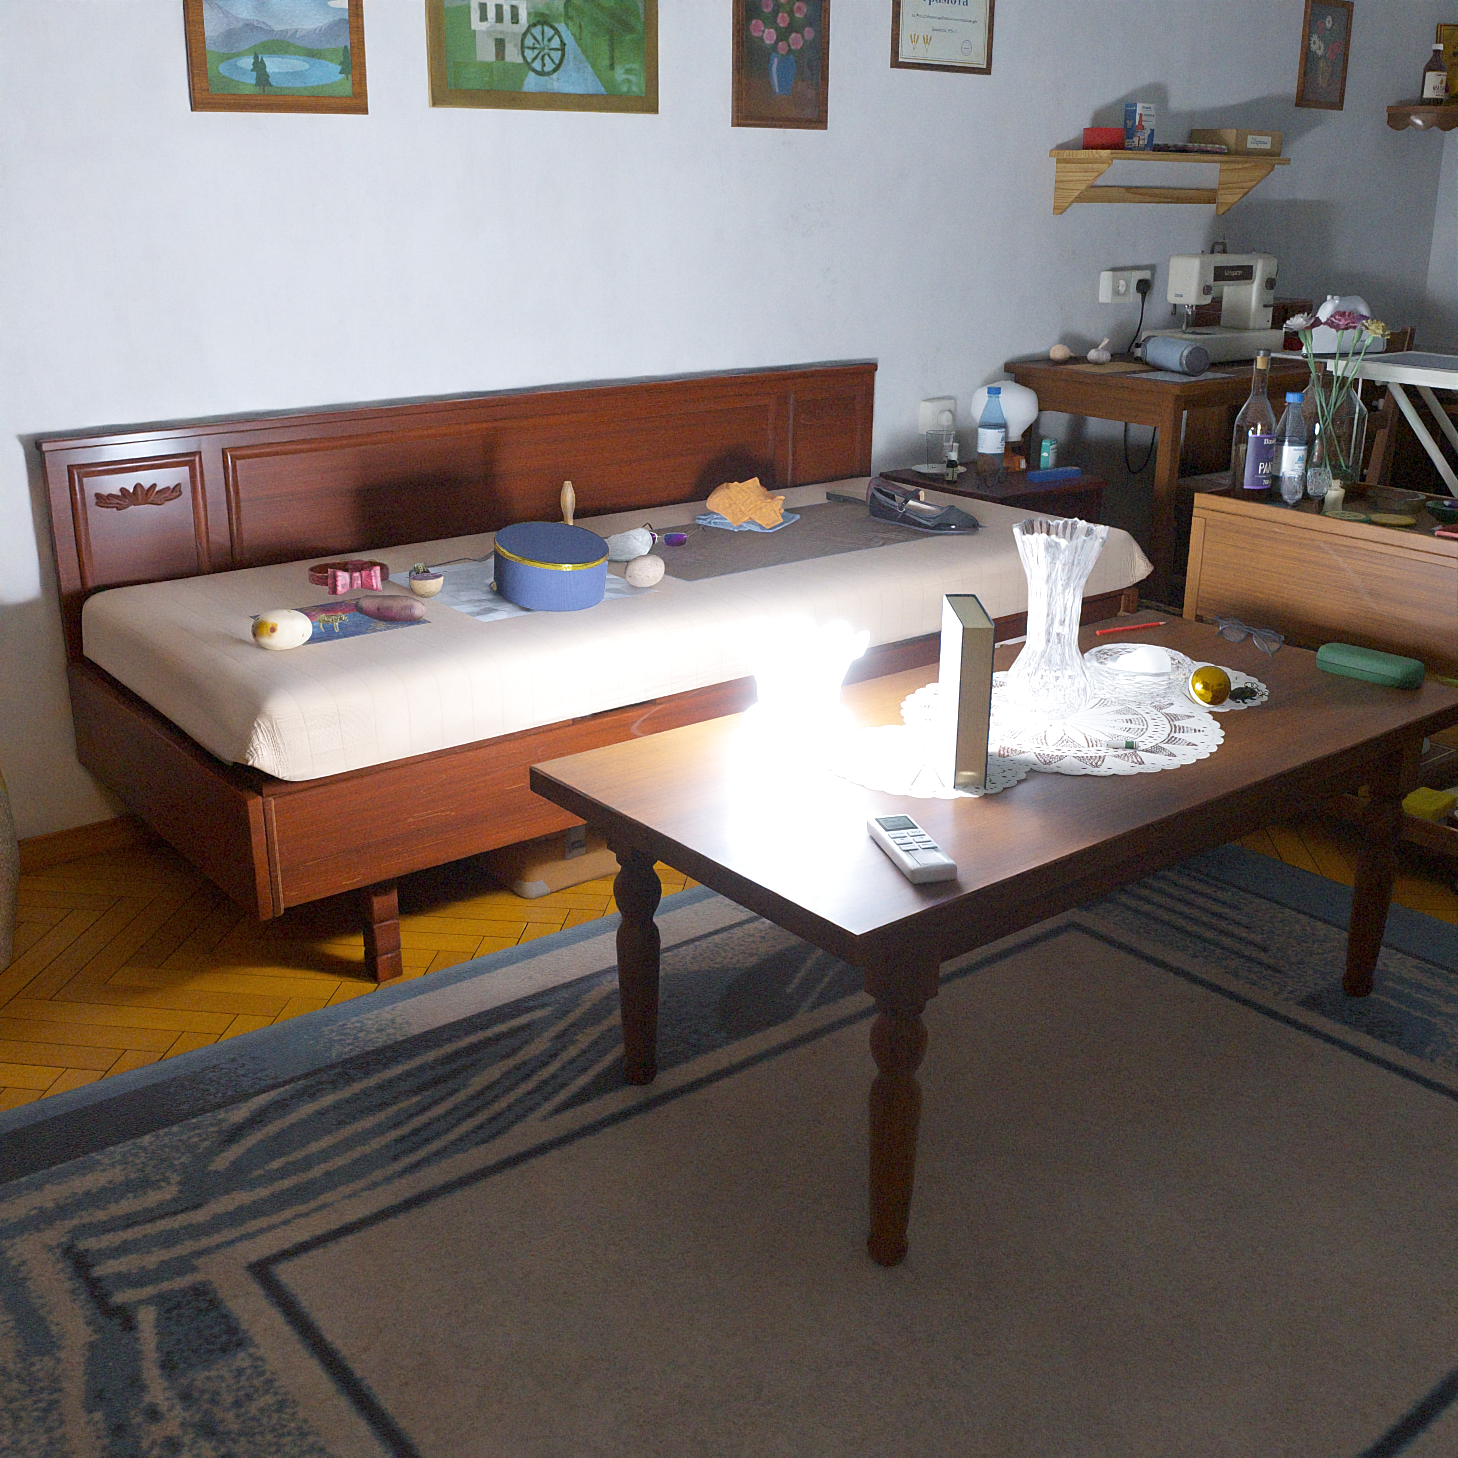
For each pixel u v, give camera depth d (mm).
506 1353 1652
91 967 2472
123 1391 1587
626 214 3261
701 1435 1544
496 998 2380
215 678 2247
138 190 2640
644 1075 2144
